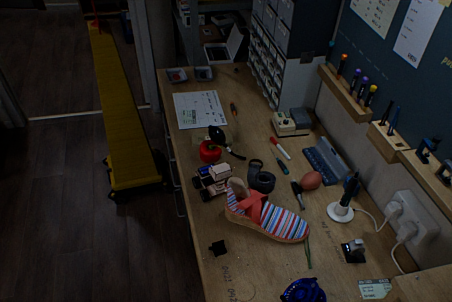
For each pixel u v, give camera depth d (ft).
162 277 6.270
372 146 3.633
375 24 3.188
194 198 3.659
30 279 6.134
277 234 3.255
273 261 3.201
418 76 2.794
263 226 3.292
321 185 3.872
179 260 6.511
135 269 6.352
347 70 3.745
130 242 6.725
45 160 8.083
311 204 3.680
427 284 2.023
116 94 5.840
